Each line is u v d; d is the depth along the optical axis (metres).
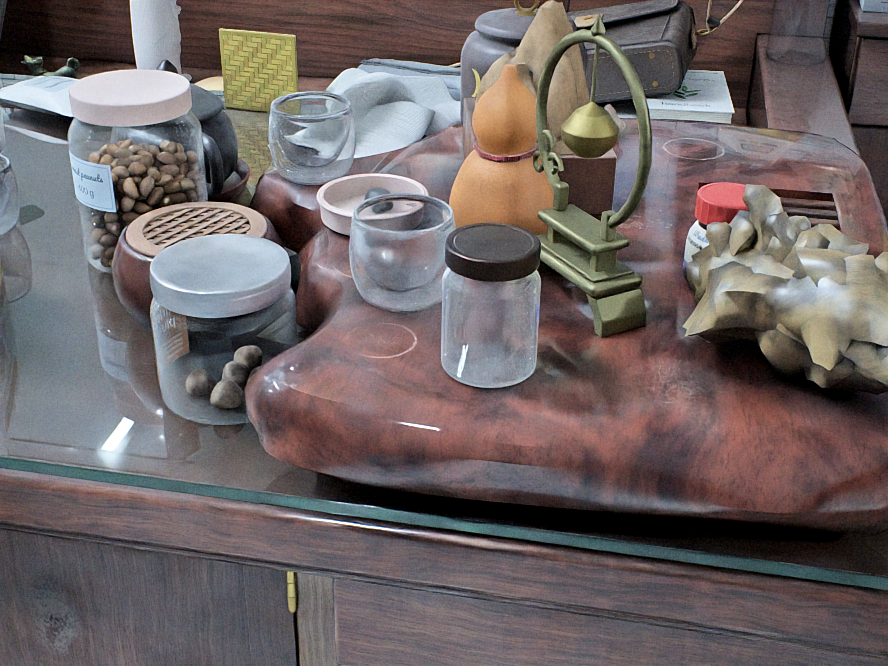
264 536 0.692
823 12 1.764
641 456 0.613
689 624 0.662
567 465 0.616
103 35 2.014
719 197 0.742
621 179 0.932
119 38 2.011
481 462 0.623
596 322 0.706
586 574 0.658
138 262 0.804
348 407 0.639
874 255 0.813
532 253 0.623
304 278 0.798
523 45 0.866
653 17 1.636
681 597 0.652
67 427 0.758
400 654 0.739
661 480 0.615
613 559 0.653
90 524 0.716
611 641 0.699
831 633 0.644
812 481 0.605
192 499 0.695
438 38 1.900
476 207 0.776
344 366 0.672
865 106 1.737
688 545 0.663
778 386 0.659
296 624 0.858
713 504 0.611
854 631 0.640
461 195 0.785
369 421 0.634
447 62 1.916
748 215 0.685
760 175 0.944
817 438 0.615
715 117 1.566
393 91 1.232
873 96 1.728
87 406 0.781
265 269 0.725
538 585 0.669
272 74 1.256
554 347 0.694
